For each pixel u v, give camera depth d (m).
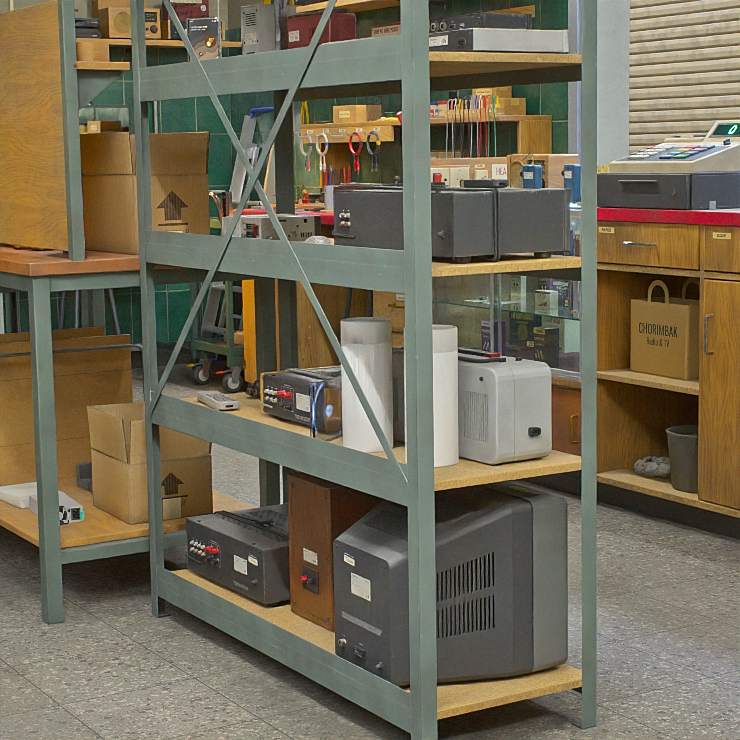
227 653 3.653
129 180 3.991
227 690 3.403
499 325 5.462
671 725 3.155
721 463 4.578
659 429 5.208
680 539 4.636
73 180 3.807
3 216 4.246
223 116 3.418
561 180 5.693
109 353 4.729
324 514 3.440
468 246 2.924
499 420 3.015
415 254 2.831
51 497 3.870
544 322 5.885
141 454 4.083
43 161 3.961
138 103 3.787
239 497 5.299
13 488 4.446
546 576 3.122
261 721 3.214
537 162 5.732
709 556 4.440
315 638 3.414
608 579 4.221
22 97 4.049
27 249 4.328
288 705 3.304
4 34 4.122
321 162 7.343
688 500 4.706
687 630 3.769
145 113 3.826
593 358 3.059
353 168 7.632
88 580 4.301
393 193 3.062
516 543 3.081
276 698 3.348
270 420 3.604
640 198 4.785
